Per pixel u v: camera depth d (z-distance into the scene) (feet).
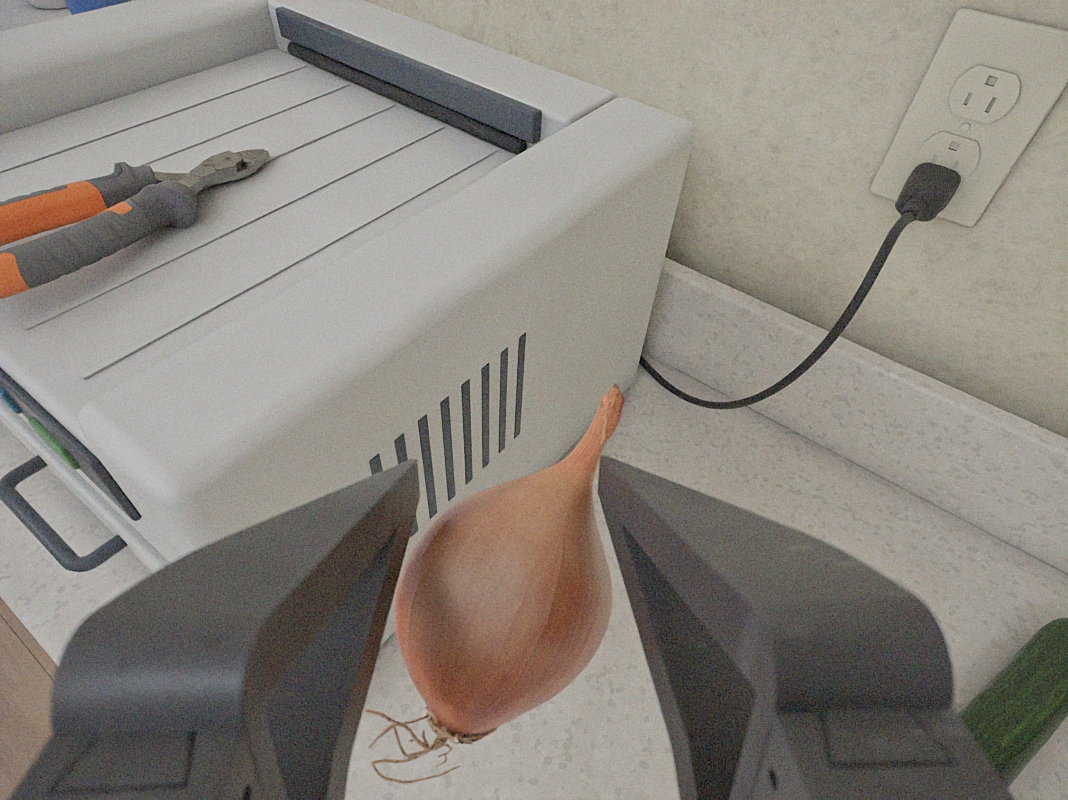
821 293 1.747
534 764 1.291
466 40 1.615
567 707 1.364
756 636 0.238
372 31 1.623
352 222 1.269
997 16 1.213
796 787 0.213
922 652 0.230
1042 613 1.559
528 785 1.266
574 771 1.286
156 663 0.222
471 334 1.051
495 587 0.407
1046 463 1.498
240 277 1.141
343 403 0.873
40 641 1.414
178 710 0.221
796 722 0.225
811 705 0.229
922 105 1.356
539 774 1.280
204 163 1.310
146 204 1.156
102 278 1.121
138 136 1.446
